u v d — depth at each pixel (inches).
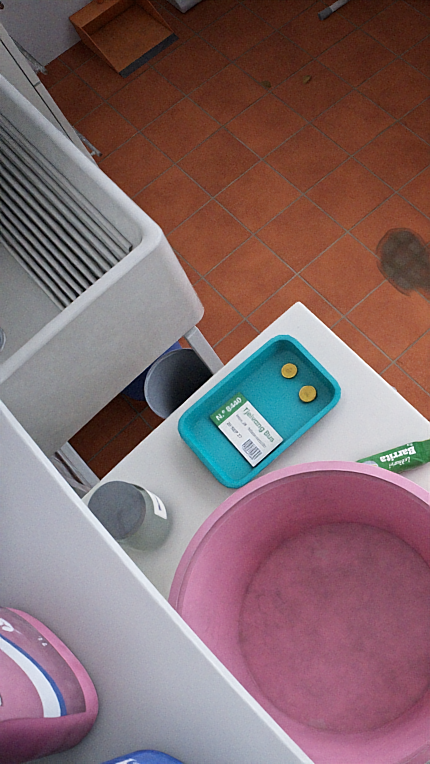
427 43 84.03
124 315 40.77
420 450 34.94
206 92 82.19
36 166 42.03
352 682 32.70
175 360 64.05
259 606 33.57
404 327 73.88
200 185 78.62
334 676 32.77
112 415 71.51
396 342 73.45
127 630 16.88
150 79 82.86
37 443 43.10
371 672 32.82
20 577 17.19
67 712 14.62
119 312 40.17
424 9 85.58
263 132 80.48
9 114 41.93
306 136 80.28
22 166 42.86
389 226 77.00
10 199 45.36
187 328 47.36
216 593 31.17
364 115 81.03
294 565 34.07
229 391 36.24
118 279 37.96
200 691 16.53
